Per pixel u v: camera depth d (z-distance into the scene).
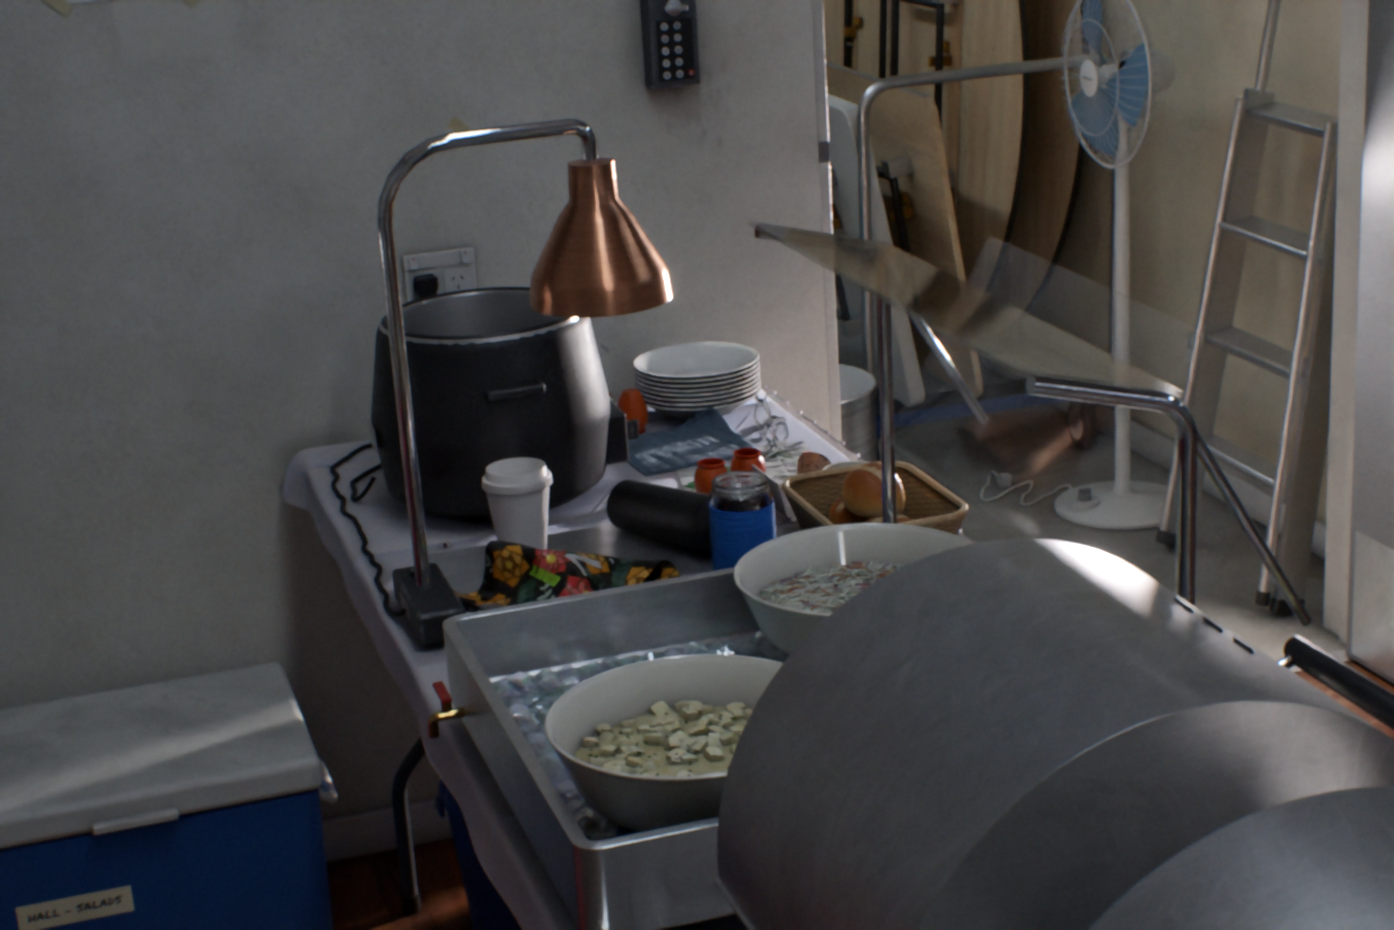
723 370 3.642
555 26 3.561
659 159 3.676
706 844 2.017
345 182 3.533
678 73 3.586
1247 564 4.882
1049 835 1.375
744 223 3.753
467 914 3.650
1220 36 4.982
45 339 3.464
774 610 2.404
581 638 2.569
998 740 1.418
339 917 3.667
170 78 3.408
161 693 3.549
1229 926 1.180
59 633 3.605
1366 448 4.201
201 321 3.528
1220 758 1.397
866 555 2.613
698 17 3.627
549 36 3.563
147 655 3.659
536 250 3.658
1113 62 5.260
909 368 5.412
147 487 3.579
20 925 3.230
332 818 3.838
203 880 3.296
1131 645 1.476
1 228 3.397
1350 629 4.348
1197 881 1.220
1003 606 1.560
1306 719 1.409
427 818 3.879
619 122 3.638
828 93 5.877
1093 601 1.554
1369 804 1.250
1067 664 1.462
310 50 3.458
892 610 1.610
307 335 3.586
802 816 1.539
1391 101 3.960
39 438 3.505
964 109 5.728
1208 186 5.131
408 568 2.896
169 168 3.446
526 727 2.425
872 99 5.105
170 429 3.563
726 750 2.175
